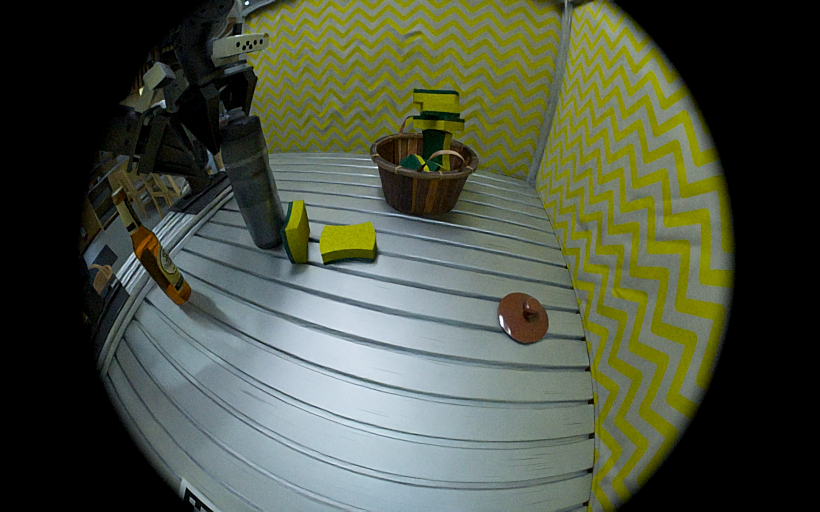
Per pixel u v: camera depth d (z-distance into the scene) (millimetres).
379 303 316
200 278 317
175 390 174
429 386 239
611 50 166
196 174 206
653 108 128
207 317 279
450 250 394
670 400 83
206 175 433
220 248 372
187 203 397
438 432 200
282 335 269
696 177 86
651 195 166
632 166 198
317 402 215
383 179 445
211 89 157
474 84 472
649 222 172
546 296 332
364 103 566
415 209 446
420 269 362
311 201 485
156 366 185
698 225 91
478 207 494
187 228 374
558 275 364
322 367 252
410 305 316
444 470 169
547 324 288
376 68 485
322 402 216
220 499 93
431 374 249
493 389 234
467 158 485
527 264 380
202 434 148
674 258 127
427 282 345
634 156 191
